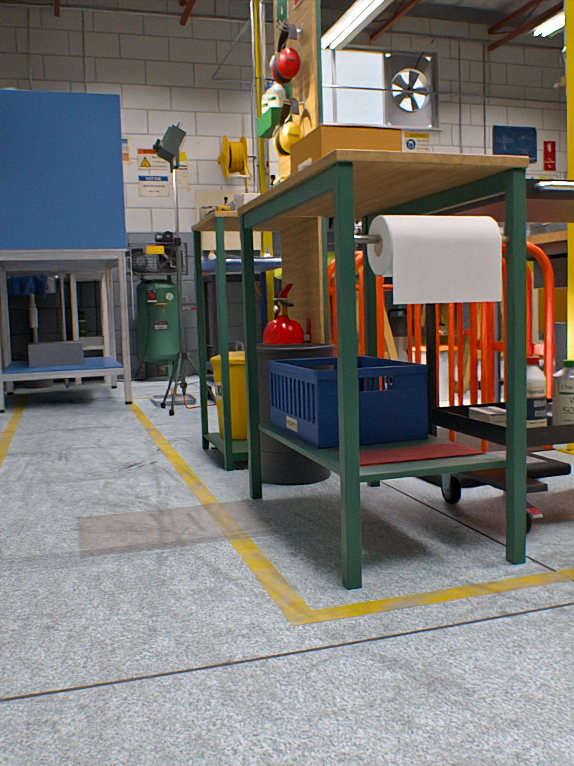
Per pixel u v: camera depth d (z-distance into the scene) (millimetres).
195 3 6069
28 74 5744
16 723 969
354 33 6064
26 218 4107
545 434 1639
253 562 1576
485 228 1389
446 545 1649
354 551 1401
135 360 6171
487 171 1469
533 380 1675
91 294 6024
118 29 5911
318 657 1137
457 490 1958
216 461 2654
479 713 963
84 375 4288
